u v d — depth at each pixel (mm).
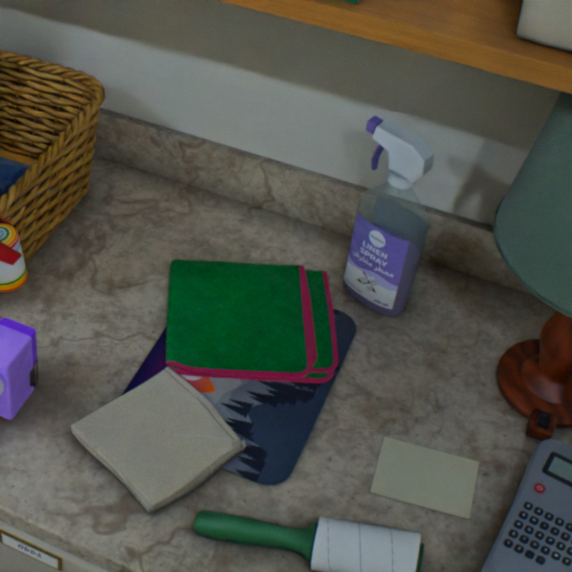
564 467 1025
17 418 1178
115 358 1247
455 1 951
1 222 1030
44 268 1374
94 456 1128
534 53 877
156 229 1429
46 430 1163
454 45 903
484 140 1239
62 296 1333
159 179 1515
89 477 1110
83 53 1491
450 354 1227
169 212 1456
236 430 1149
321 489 1084
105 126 1521
